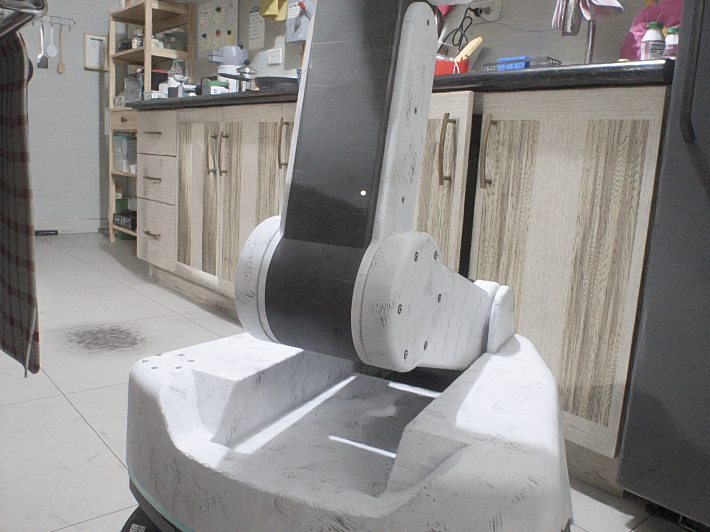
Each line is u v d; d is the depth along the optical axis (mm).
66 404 1524
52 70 4125
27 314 542
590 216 1180
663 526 1140
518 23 1923
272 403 816
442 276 723
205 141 2370
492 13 1987
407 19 640
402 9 638
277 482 621
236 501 627
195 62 3619
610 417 1175
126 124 3732
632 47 1595
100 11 4259
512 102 1297
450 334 783
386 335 610
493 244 1361
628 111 1108
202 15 3495
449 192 1395
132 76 3596
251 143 2112
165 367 770
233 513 630
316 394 915
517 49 1933
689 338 1017
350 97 655
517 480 554
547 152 1242
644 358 1079
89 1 4200
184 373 759
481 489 551
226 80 2990
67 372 1737
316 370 915
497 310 902
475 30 2053
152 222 2824
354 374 1009
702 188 986
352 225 645
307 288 645
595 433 1201
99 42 4281
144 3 3413
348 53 659
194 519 666
